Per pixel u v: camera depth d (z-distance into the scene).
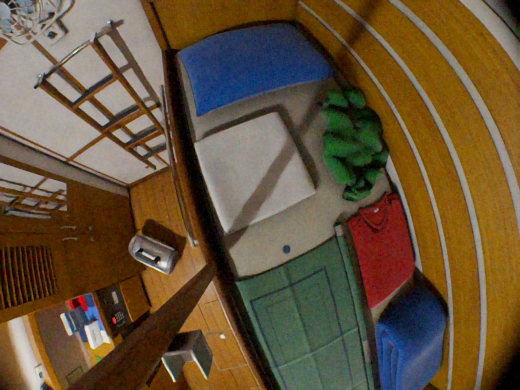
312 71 0.472
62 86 0.451
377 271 0.407
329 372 0.343
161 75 0.748
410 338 0.251
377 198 0.470
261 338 0.382
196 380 1.293
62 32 0.268
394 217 0.444
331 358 0.357
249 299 0.409
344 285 0.411
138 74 0.667
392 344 0.289
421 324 0.265
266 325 0.392
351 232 0.436
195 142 0.484
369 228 0.440
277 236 0.451
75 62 0.409
